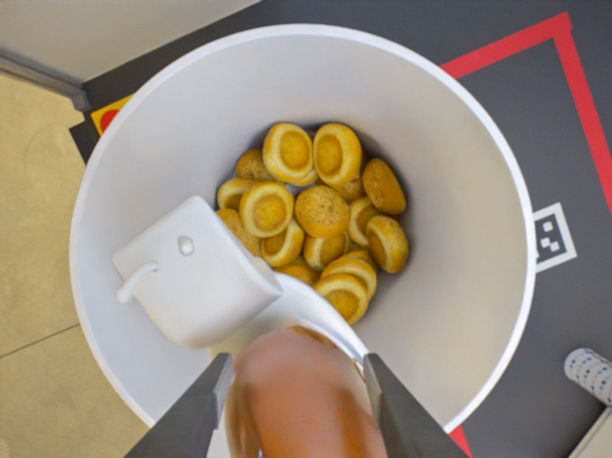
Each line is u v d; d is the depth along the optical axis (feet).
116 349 0.901
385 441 0.344
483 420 2.118
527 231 0.816
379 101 1.106
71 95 1.844
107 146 0.799
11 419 4.782
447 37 1.874
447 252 1.254
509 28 1.869
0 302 4.596
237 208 1.783
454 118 0.872
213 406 0.359
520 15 1.861
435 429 0.303
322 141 1.594
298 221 1.748
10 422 4.787
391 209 1.584
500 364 0.852
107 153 0.814
